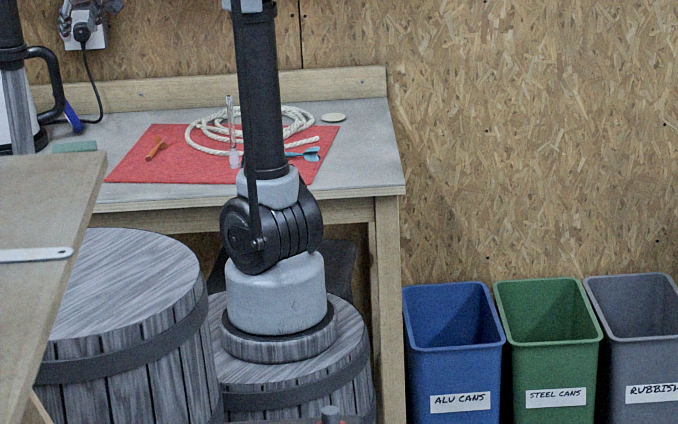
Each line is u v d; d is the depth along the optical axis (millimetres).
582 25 2956
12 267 1082
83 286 1831
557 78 3001
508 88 3004
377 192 2512
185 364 1806
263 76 2066
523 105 3021
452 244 3145
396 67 2974
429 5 2924
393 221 2571
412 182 3081
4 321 994
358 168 2585
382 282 2619
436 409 2910
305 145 2706
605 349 2949
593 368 2884
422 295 3131
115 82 2939
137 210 2505
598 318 2995
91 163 1294
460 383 2890
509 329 3167
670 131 3061
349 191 2509
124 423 1753
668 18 2959
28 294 1035
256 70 2060
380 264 2604
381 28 2939
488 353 2863
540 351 2859
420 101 3007
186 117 2915
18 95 1900
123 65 2945
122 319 1735
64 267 1079
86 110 2960
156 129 2839
